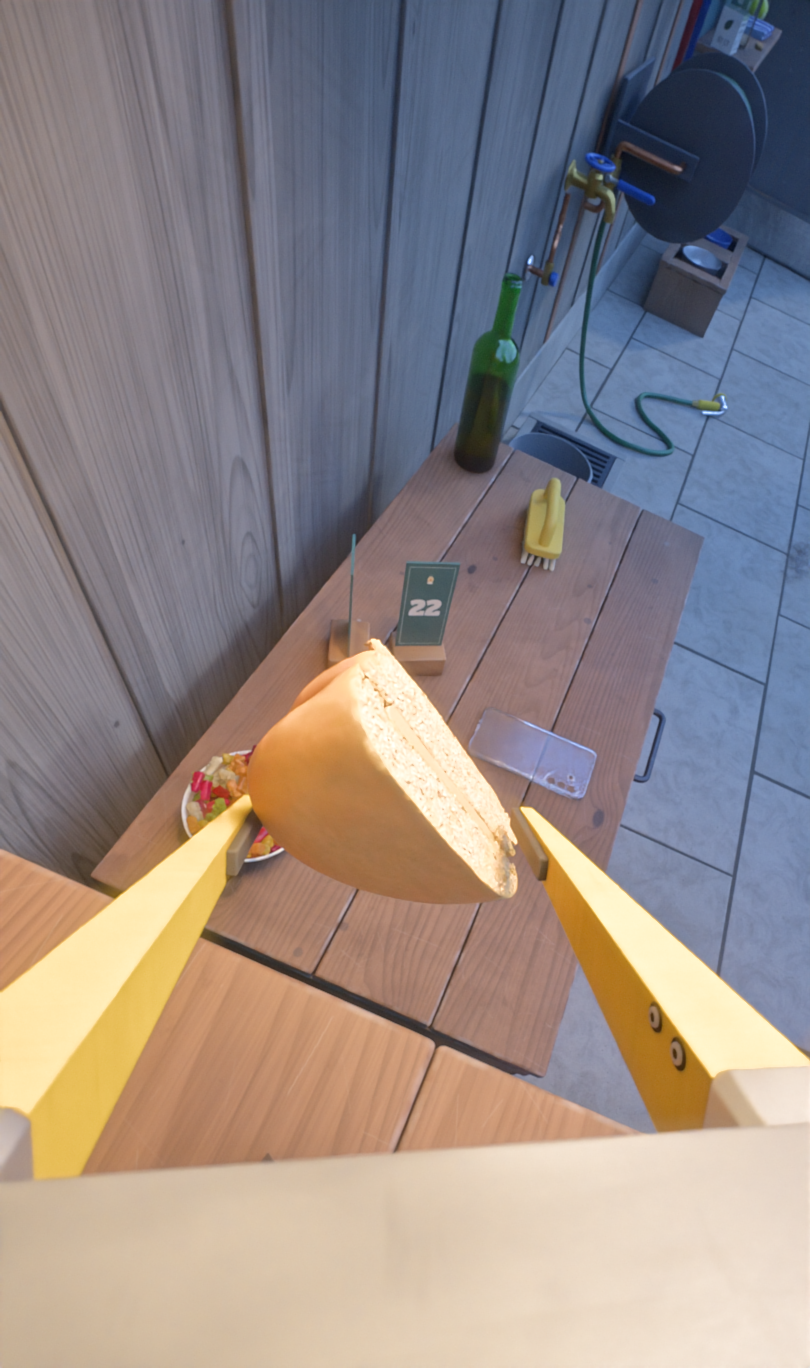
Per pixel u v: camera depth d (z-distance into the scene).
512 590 1.015
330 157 0.674
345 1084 0.281
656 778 1.543
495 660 0.935
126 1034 0.074
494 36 0.892
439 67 0.797
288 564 0.983
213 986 0.287
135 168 0.471
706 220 1.676
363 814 0.122
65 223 0.440
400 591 0.956
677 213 1.685
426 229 0.952
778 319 3.106
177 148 0.497
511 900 0.758
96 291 0.484
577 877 0.118
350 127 0.684
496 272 1.335
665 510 2.096
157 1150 0.254
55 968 0.073
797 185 3.231
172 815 0.710
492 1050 0.671
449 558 1.016
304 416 0.852
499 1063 0.695
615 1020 0.092
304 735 0.113
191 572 0.761
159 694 0.796
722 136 1.545
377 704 0.116
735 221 3.430
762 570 2.064
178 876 0.101
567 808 0.841
